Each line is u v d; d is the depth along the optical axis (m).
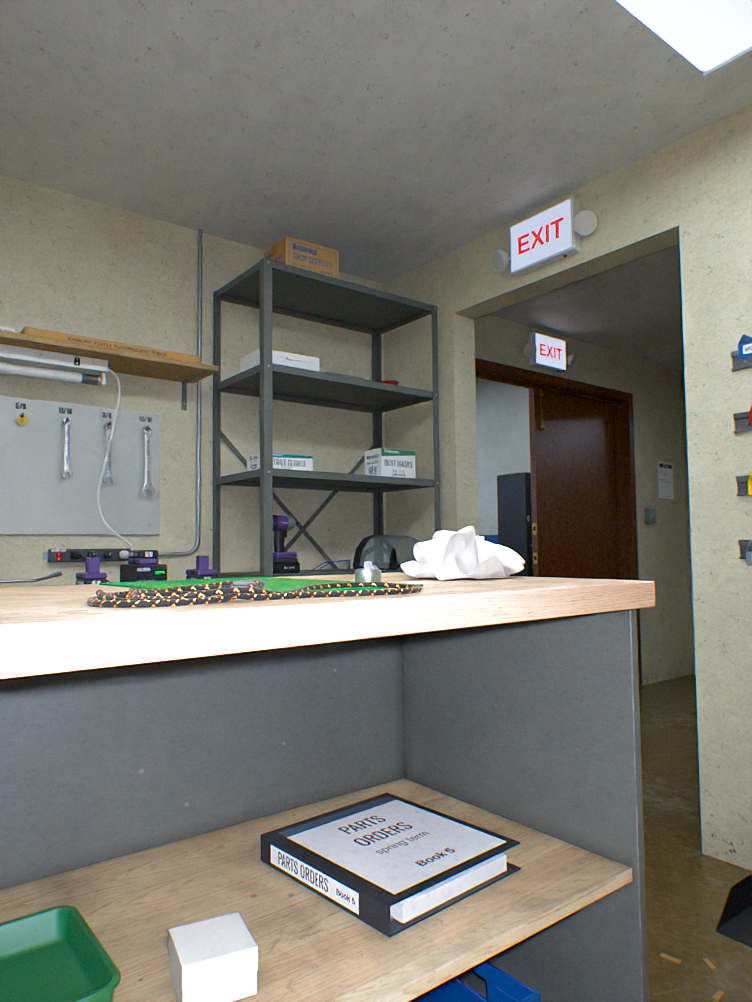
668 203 2.411
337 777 1.361
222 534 3.033
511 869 1.036
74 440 2.656
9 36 1.878
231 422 3.088
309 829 1.100
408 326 3.500
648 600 1.054
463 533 1.125
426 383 3.381
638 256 2.631
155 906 0.945
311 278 2.820
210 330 3.048
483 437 11.146
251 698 1.256
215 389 2.997
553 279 2.848
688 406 2.335
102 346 2.535
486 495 11.061
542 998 1.168
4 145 2.380
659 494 5.245
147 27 1.851
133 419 2.800
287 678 1.304
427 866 0.968
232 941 0.769
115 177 2.592
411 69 2.024
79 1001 0.688
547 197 2.775
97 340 2.525
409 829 1.095
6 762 1.010
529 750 1.203
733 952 1.708
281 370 2.708
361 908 0.903
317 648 1.348
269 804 1.267
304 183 2.649
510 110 2.219
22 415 2.516
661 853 2.261
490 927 0.884
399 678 1.470
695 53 1.871
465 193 2.737
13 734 1.018
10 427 2.522
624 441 5.036
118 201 2.770
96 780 1.085
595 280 3.648
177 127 2.290
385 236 3.107
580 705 1.124
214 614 0.620
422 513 3.379
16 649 0.521
